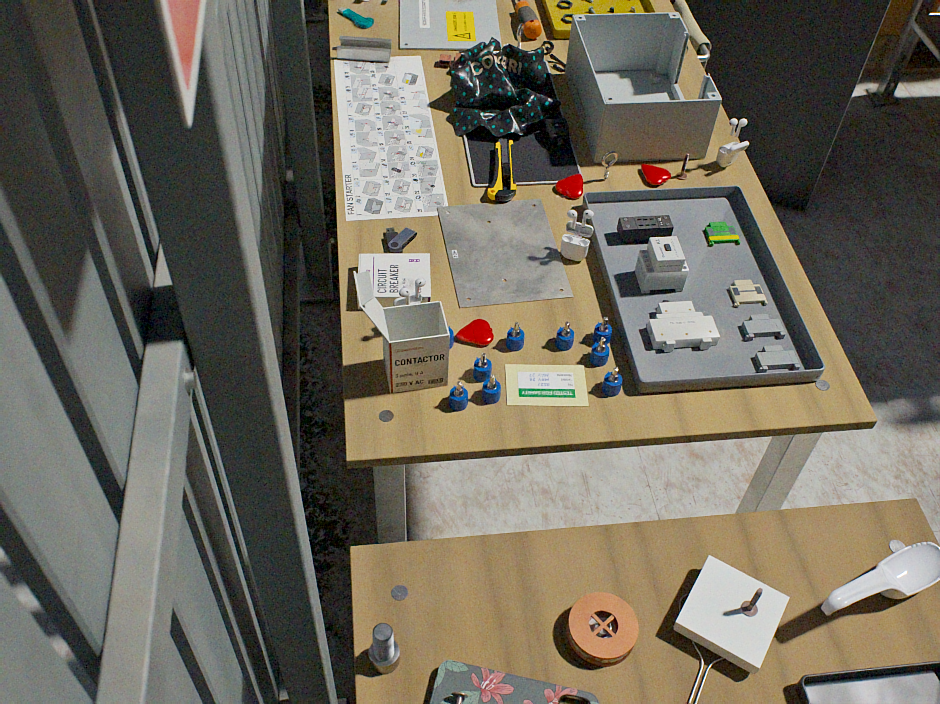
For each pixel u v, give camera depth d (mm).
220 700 971
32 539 475
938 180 2770
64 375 559
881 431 2152
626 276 1295
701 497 2015
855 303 2420
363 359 1182
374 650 902
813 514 1062
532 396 1153
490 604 974
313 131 2038
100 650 577
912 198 2710
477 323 1215
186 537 852
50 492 504
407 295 1156
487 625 959
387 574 991
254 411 825
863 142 2877
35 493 482
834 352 1225
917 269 2514
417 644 942
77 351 566
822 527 1051
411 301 1202
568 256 1311
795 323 1244
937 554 1011
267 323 795
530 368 1183
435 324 1152
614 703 912
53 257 533
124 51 553
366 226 1344
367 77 1587
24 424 473
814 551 1031
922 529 1055
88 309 594
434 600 974
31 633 464
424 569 996
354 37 1629
